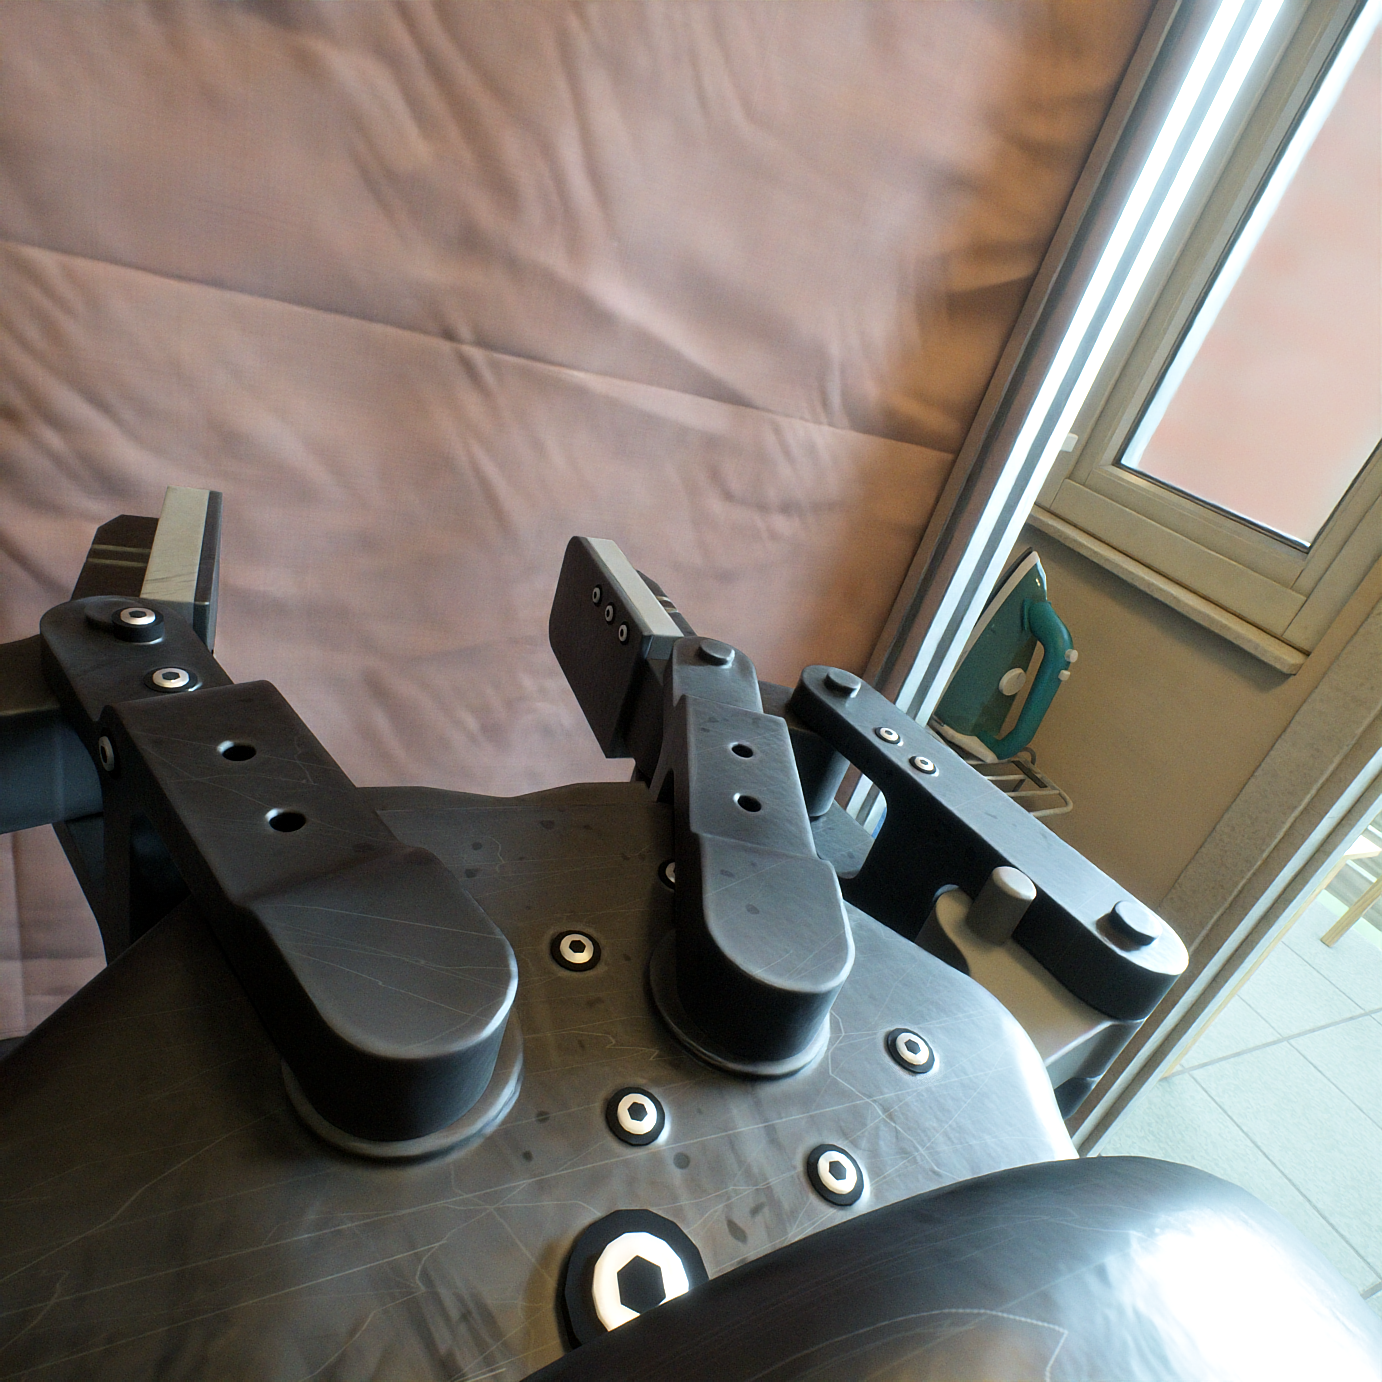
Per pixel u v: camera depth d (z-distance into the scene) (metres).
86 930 0.474
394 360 0.389
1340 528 0.969
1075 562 1.211
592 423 0.437
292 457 0.394
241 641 0.428
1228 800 1.012
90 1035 0.051
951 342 0.502
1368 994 2.541
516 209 0.373
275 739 0.069
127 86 0.306
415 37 0.332
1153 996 0.087
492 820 0.078
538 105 0.356
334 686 0.464
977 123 0.437
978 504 0.523
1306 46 1.028
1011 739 1.151
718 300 0.432
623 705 0.126
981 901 0.093
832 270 0.445
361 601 0.444
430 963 0.052
